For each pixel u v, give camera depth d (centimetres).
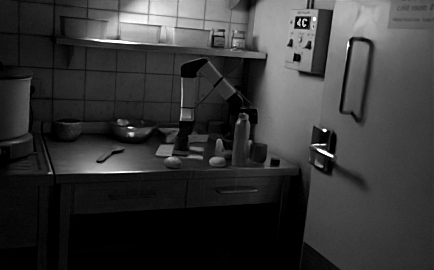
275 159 222.0
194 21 260.9
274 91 244.8
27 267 249.1
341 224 183.5
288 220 232.5
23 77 190.3
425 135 147.3
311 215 201.3
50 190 243.9
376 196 166.4
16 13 227.7
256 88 262.3
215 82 217.1
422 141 148.3
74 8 236.8
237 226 283.2
